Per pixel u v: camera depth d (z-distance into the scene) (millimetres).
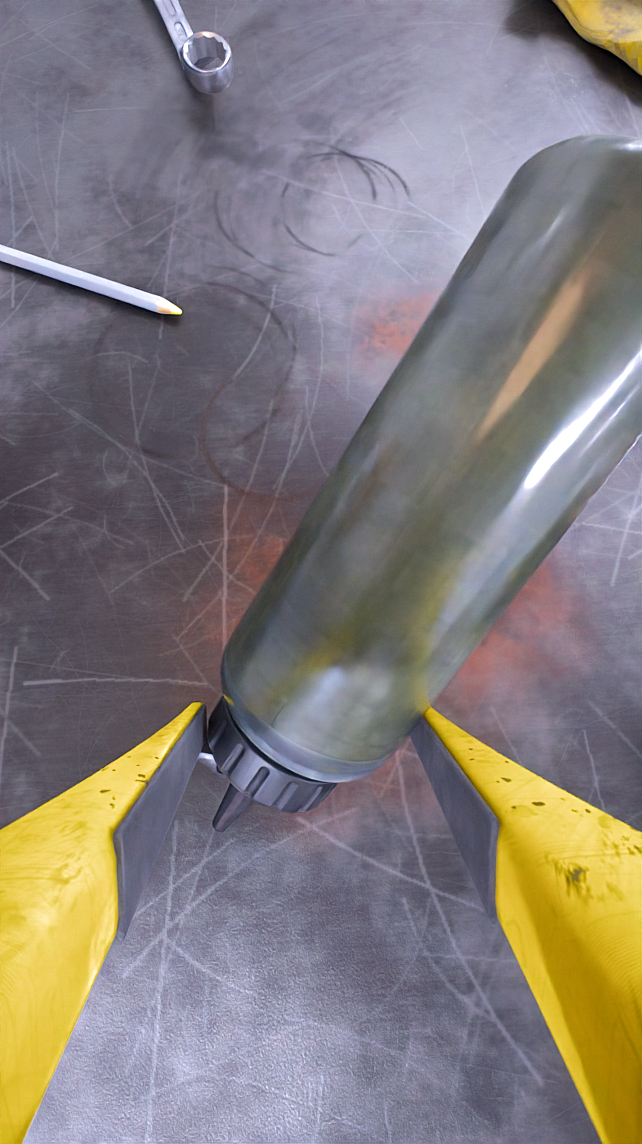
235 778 128
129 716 172
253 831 161
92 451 200
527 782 90
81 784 91
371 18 266
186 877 158
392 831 161
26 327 217
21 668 177
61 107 253
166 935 154
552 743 167
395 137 243
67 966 61
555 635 176
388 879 157
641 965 50
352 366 208
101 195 237
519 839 74
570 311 88
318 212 231
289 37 264
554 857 68
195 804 164
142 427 202
